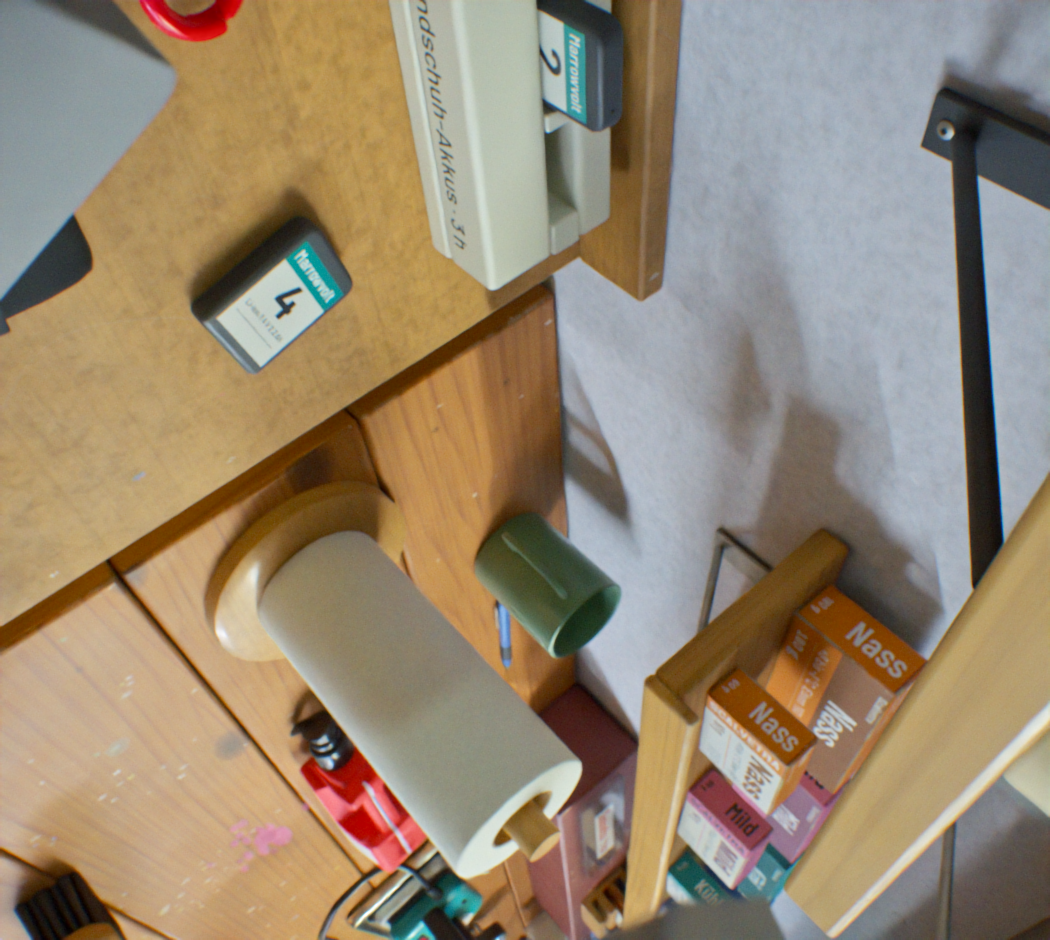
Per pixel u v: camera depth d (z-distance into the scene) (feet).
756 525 1.950
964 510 1.446
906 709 0.627
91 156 0.243
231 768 2.334
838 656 1.684
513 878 4.843
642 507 2.321
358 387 1.584
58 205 0.254
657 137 1.430
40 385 1.193
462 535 2.376
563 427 2.411
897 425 1.453
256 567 1.829
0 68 0.180
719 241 1.529
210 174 1.169
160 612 1.809
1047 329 1.151
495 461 2.264
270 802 2.580
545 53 1.203
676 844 2.490
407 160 1.358
